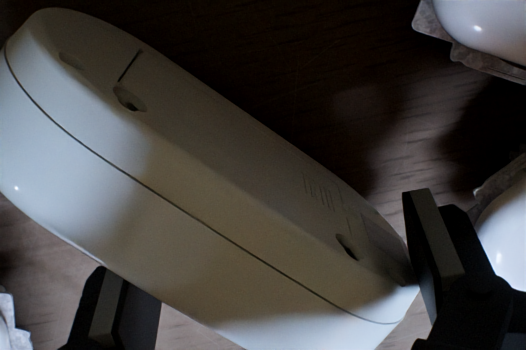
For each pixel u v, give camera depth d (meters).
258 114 0.210
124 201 0.148
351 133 0.213
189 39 0.201
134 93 0.157
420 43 0.203
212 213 0.151
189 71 0.204
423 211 0.169
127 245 0.152
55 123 0.145
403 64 0.205
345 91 0.208
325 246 0.157
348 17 0.200
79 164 0.146
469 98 0.210
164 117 0.157
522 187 0.182
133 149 0.146
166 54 0.202
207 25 0.200
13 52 0.154
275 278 0.156
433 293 0.153
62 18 0.167
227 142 0.172
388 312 0.169
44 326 0.235
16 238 0.223
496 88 0.209
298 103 0.209
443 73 0.207
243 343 0.165
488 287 0.139
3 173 0.150
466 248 0.161
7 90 0.150
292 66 0.205
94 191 0.148
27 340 0.205
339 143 0.214
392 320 0.173
